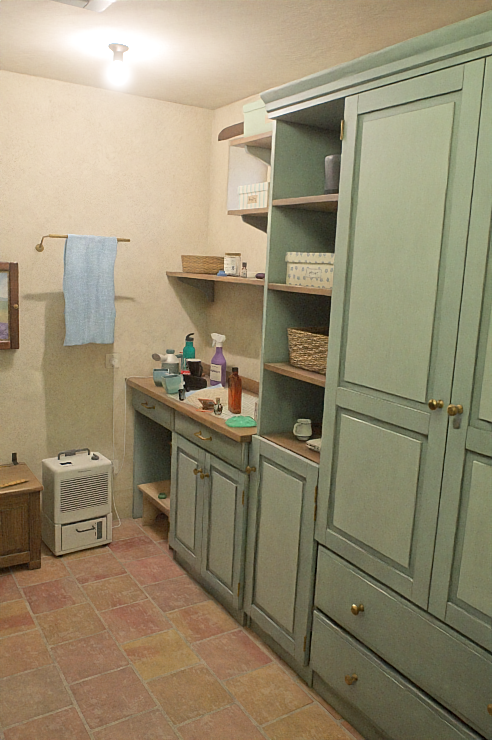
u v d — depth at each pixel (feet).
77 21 7.556
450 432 5.484
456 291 5.353
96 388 11.496
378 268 6.158
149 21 7.458
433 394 5.627
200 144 11.783
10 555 9.834
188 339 11.407
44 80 10.103
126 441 12.007
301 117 7.459
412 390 5.858
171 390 10.399
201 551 9.604
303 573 7.464
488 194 5.031
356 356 6.496
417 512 5.904
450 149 5.355
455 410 5.291
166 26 7.598
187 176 11.753
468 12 6.721
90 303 10.376
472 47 5.039
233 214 9.605
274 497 7.939
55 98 10.243
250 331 11.082
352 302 6.506
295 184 7.918
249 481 8.450
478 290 5.162
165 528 11.902
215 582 9.261
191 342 11.438
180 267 11.997
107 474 10.799
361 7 6.749
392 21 7.091
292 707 7.242
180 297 12.107
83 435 11.514
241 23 7.388
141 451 12.076
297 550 7.570
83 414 11.445
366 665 6.582
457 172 5.278
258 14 7.090
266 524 8.130
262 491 8.173
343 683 6.924
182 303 12.152
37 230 10.452
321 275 7.314
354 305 6.483
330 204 7.219
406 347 5.895
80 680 7.528
